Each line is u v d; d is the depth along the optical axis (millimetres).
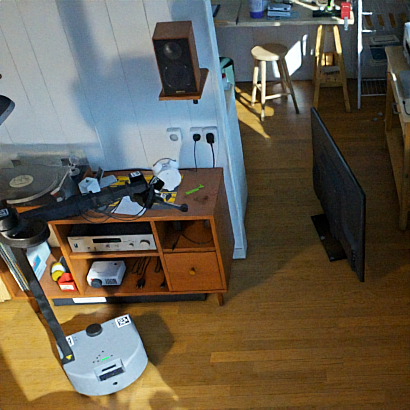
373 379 2717
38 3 2434
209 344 2891
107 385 2612
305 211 3708
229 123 3204
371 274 3257
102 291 2967
